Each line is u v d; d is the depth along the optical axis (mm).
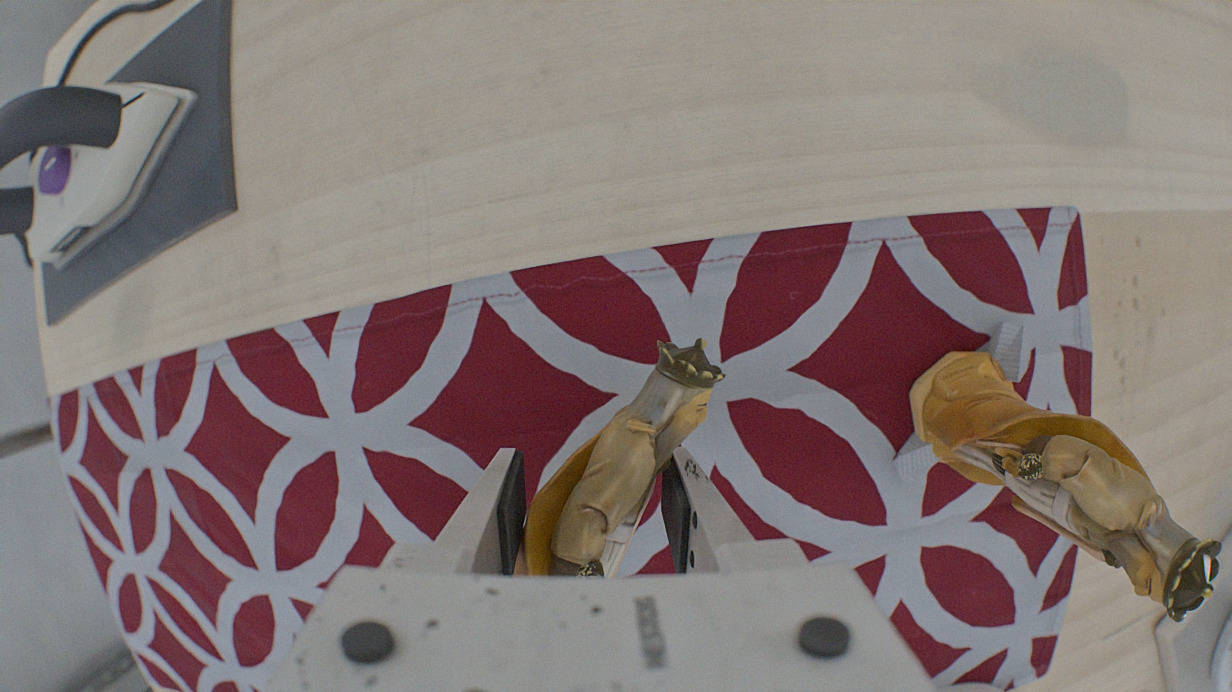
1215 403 148
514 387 183
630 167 170
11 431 328
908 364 167
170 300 199
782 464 177
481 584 62
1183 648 146
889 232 162
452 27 168
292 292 189
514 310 180
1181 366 150
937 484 170
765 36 158
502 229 177
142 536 224
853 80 156
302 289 189
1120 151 143
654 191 170
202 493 210
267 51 177
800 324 170
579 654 51
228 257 191
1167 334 150
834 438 173
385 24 170
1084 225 151
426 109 174
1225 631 138
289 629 215
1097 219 149
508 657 50
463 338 183
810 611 56
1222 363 145
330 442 195
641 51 163
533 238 176
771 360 172
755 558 79
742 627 55
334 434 194
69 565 528
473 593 60
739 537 93
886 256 163
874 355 168
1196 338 147
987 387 137
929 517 171
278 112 180
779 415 174
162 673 244
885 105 156
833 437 173
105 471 221
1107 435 87
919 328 165
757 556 79
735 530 95
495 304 180
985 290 160
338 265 186
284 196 185
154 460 212
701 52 161
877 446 171
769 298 170
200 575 218
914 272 163
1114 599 168
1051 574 170
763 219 167
